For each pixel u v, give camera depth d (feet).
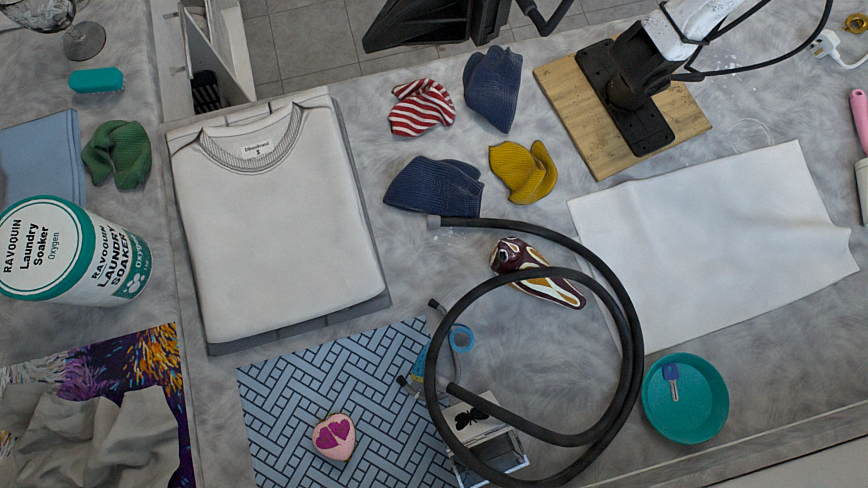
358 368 2.155
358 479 2.046
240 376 2.146
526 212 2.338
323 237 2.168
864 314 2.221
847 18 2.584
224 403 2.126
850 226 2.323
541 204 2.348
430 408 1.846
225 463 2.067
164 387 2.139
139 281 2.178
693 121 2.419
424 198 2.301
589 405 2.126
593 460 1.992
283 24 6.003
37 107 2.474
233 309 2.075
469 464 1.744
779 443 1.933
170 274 2.270
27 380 2.144
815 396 2.133
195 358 2.172
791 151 2.406
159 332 2.197
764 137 2.435
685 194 2.355
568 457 2.075
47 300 1.813
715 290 2.225
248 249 2.159
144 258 2.197
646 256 2.255
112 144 2.364
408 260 2.281
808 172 2.385
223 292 2.087
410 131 2.411
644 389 2.080
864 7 2.629
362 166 2.394
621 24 2.592
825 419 2.055
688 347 2.186
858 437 1.940
